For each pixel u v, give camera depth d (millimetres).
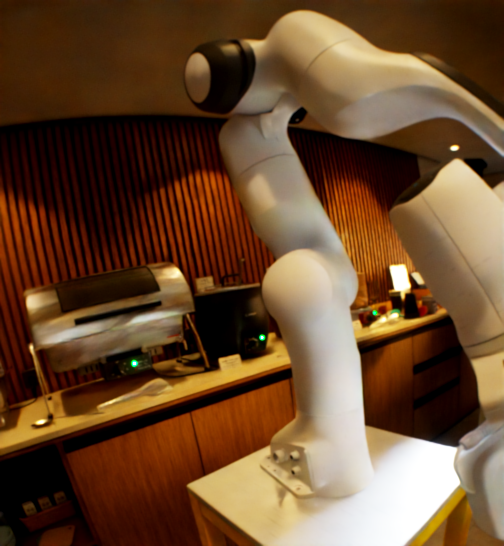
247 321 1442
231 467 708
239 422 1352
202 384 1219
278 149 428
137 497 1205
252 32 925
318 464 544
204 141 1651
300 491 568
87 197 1453
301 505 546
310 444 547
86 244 1502
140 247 1626
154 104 1379
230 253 1863
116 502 1170
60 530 1239
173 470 1254
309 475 552
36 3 570
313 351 481
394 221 237
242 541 534
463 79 202
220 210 1798
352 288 488
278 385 1409
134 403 1138
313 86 283
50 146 1310
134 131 1473
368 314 1798
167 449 1228
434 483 519
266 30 917
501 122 199
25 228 1354
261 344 1496
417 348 1847
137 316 1188
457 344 2086
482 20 712
